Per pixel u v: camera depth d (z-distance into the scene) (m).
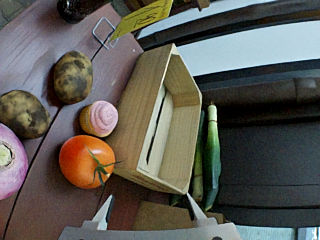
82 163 0.210
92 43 0.321
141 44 1.279
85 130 0.291
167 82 0.522
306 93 0.472
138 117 0.316
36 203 0.206
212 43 1.062
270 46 0.810
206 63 0.976
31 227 0.190
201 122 0.548
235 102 0.611
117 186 0.350
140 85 0.368
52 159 0.240
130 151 0.281
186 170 0.437
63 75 0.227
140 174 0.282
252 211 0.465
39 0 0.219
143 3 1.597
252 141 0.607
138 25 0.286
